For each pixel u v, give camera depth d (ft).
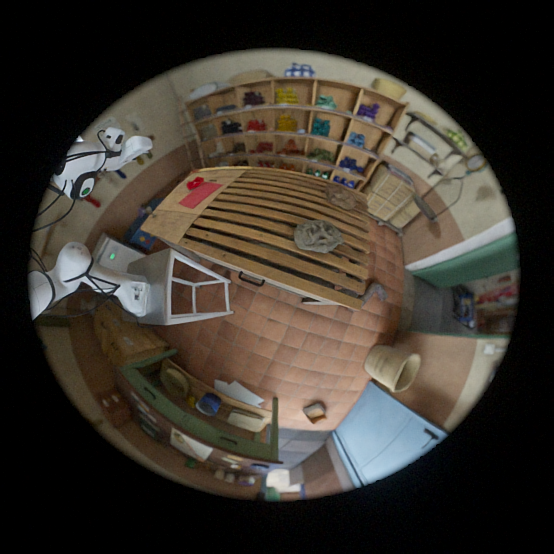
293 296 3.924
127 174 1.981
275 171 2.076
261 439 1.490
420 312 3.392
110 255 2.363
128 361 1.451
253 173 2.081
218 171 2.193
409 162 1.835
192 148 3.747
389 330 3.351
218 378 3.074
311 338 3.503
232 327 3.662
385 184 2.833
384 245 4.448
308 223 1.376
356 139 2.047
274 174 1.996
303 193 1.770
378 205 3.917
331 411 2.443
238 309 3.834
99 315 1.655
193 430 0.727
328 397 2.720
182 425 0.733
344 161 3.600
